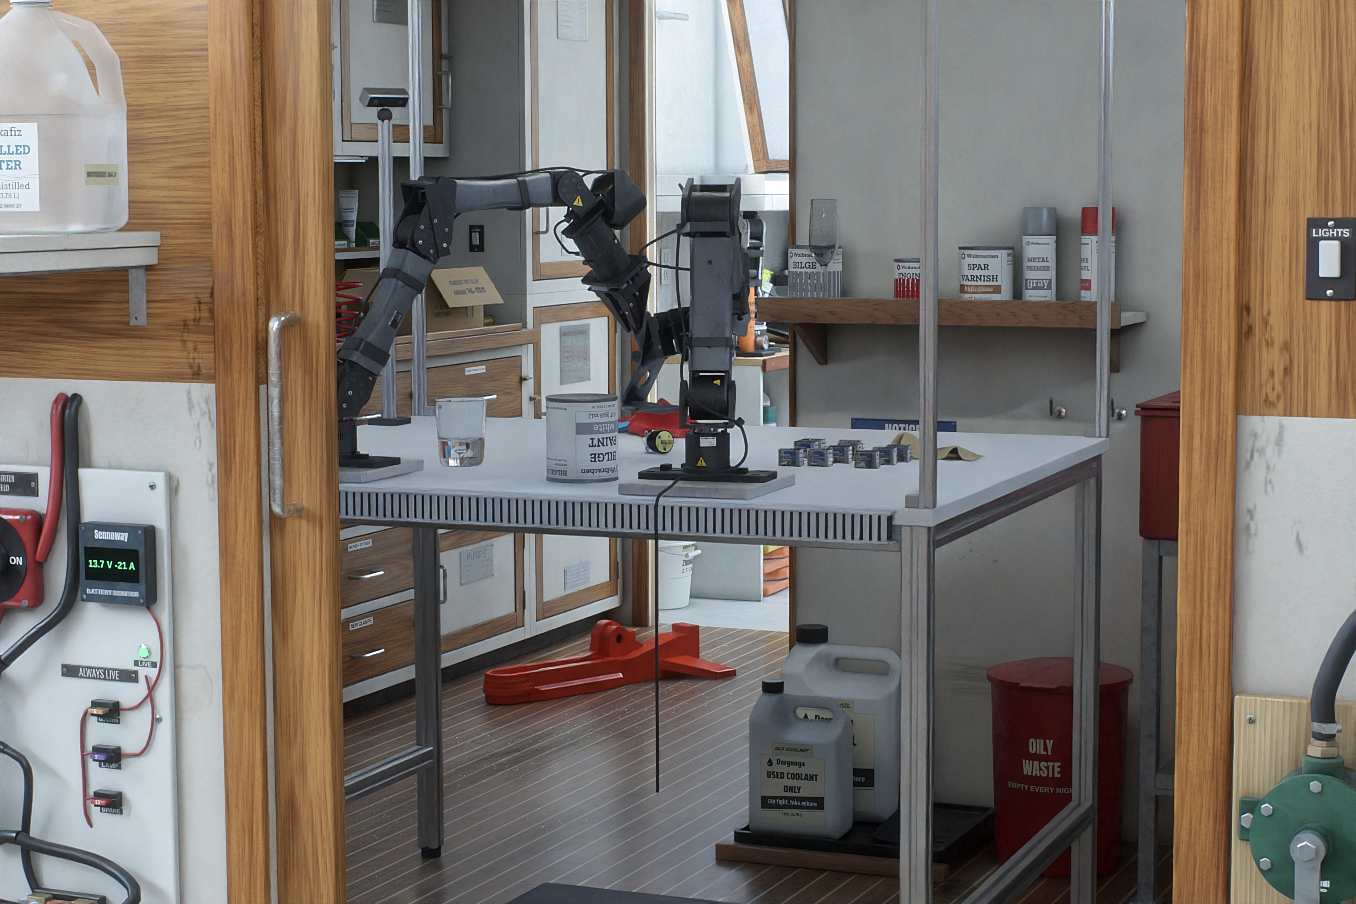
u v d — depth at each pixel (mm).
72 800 2898
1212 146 2328
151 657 2837
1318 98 2299
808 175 5311
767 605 8089
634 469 4070
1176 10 4982
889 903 4741
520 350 7077
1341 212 2300
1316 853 2245
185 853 2858
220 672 2817
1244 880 2372
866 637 5354
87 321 2845
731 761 5913
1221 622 2365
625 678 6822
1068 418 5141
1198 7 2322
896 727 5147
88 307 2842
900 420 5279
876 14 5222
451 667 6890
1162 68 5003
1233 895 2377
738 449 4366
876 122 5243
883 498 3682
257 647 2781
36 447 2887
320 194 2732
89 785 2887
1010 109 5130
